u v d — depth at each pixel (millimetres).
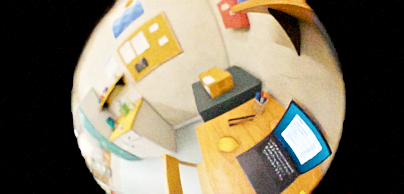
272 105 476
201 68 1031
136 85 876
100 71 462
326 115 94
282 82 387
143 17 424
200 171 575
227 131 483
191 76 1060
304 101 250
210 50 918
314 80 153
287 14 78
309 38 86
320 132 85
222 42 885
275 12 85
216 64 1048
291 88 328
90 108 362
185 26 672
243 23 364
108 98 748
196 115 1508
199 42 828
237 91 594
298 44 151
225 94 614
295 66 245
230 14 343
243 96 605
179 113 1375
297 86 278
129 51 586
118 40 428
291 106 230
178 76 1010
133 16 344
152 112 1116
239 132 452
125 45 515
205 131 532
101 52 330
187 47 829
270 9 82
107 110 799
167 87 1050
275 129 324
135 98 961
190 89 1169
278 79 413
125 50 551
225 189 257
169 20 574
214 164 371
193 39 790
